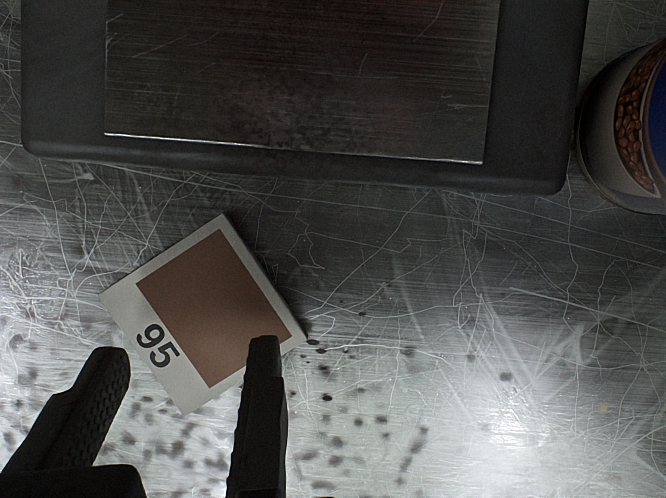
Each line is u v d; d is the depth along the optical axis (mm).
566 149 177
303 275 222
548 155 176
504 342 226
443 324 225
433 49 169
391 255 221
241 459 136
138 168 216
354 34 168
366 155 174
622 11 209
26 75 173
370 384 228
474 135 172
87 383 167
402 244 220
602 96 196
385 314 224
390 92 171
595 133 198
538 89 174
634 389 228
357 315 224
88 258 221
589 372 227
